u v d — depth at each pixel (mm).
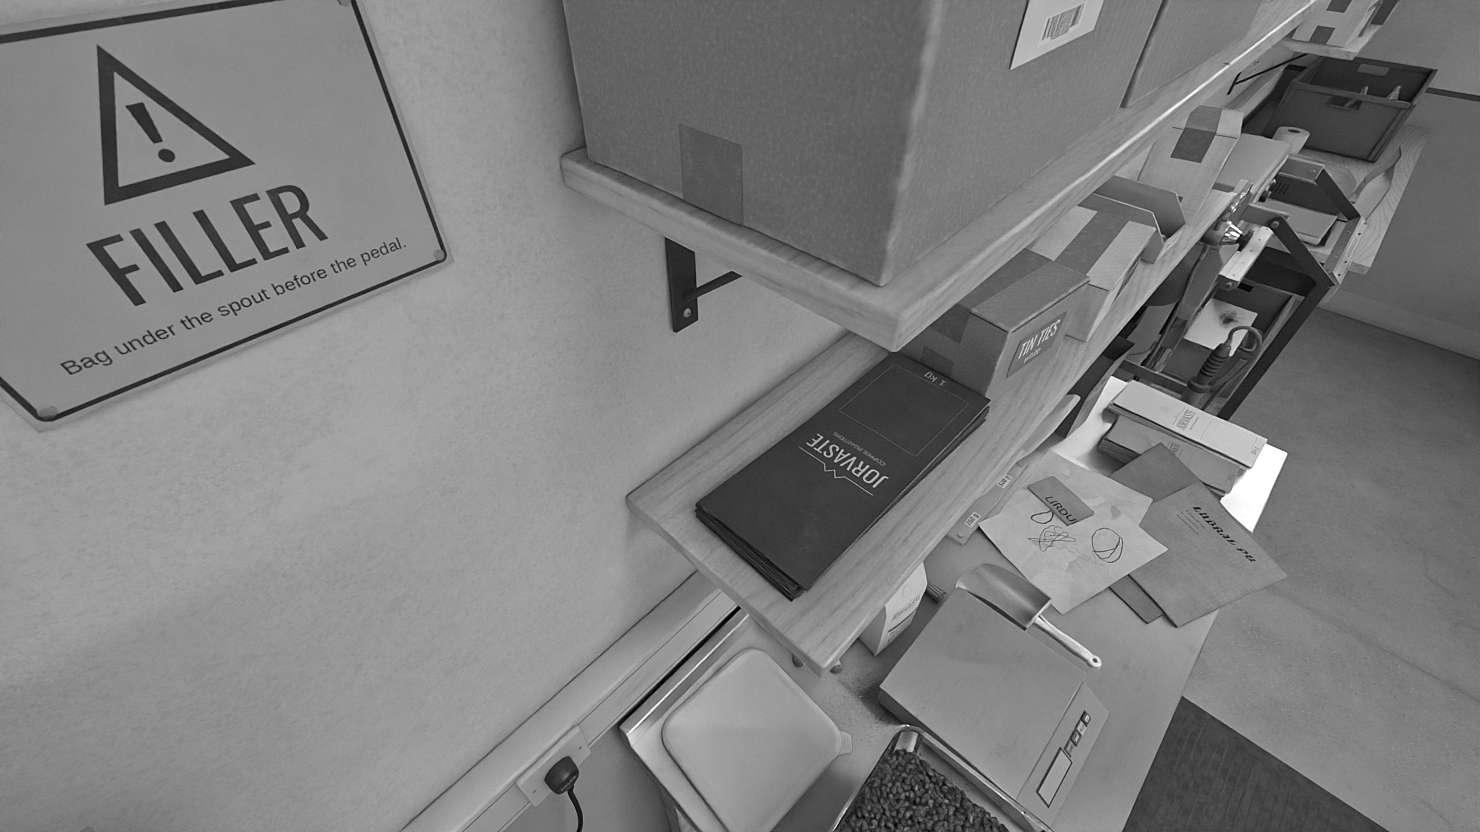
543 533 598
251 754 472
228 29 268
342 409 393
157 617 372
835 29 244
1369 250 1979
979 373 727
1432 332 3049
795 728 954
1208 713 1834
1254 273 2177
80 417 300
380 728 563
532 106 387
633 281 522
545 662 713
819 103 266
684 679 976
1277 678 1908
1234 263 1759
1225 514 1226
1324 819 1631
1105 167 403
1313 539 2266
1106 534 1207
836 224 293
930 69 232
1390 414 2724
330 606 459
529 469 541
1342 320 3222
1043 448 1384
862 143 261
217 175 289
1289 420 2705
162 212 282
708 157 327
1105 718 955
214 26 265
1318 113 2497
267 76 285
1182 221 1013
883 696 964
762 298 675
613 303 518
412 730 598
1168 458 1290
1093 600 1118
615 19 324
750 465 668
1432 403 2771
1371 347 3060
